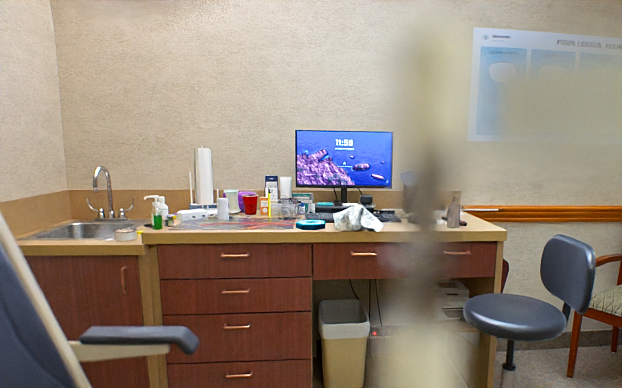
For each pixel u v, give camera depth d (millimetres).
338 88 2269
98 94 2152
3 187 1740
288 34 2197
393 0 2219
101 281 1721
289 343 1849
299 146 2163
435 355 145
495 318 1569
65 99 2139
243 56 2194
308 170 2180
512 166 2440
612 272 2625
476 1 2262
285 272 1792
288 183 2265
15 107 1812
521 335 1504
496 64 118
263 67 2213
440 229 144
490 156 123
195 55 2169
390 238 1791
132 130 2201
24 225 1838
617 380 2282
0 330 815
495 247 1868
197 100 2208
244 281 1781
